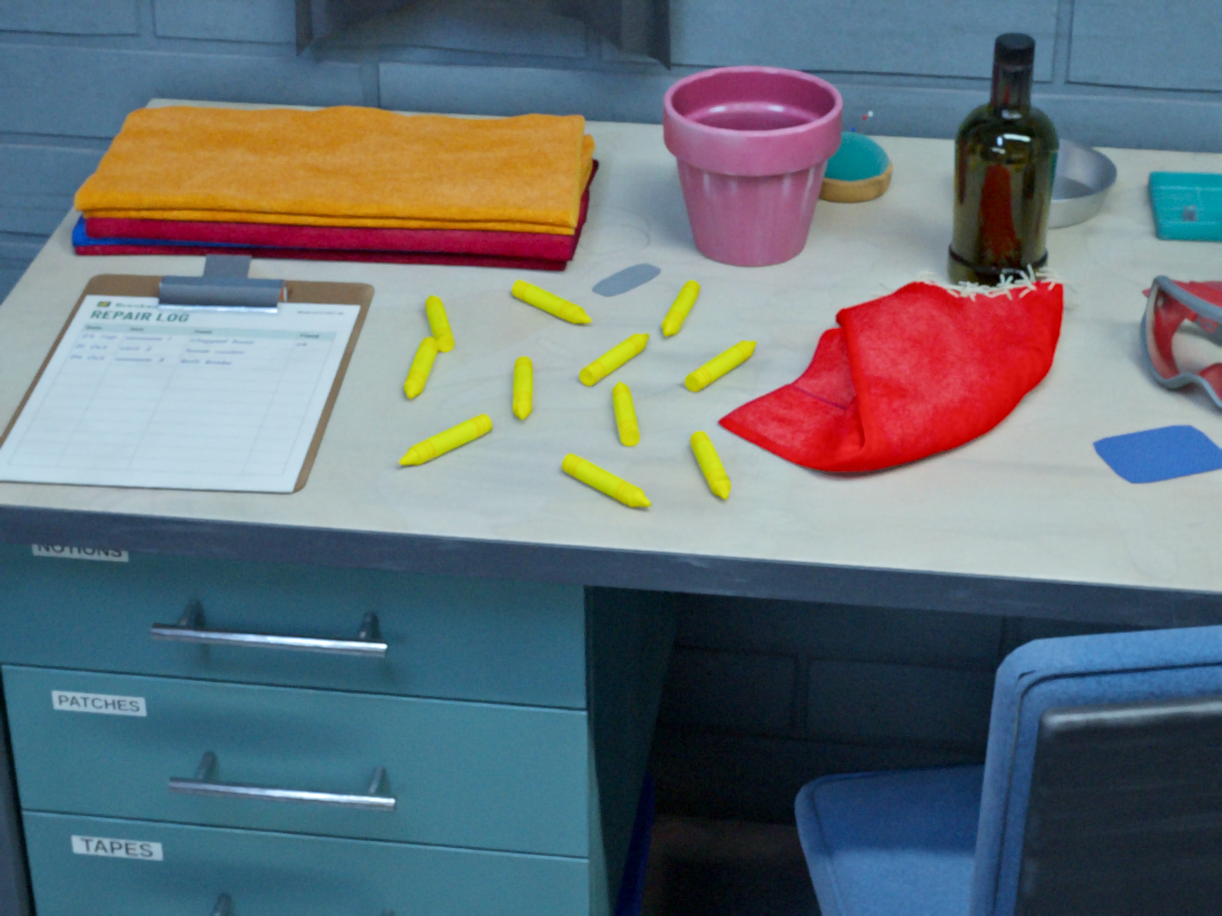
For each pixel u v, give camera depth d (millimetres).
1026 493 1855
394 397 1976
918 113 2366
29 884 2102
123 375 2000
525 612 1891
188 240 2159
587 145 2268
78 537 1854
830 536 1809
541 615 1890
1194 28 2292
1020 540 1803
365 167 2206
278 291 2089
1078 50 2316
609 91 2397
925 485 1865
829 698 2697
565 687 1919
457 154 2220
